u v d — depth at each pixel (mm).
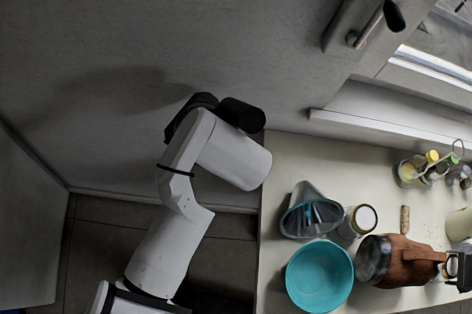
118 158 1038
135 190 1400
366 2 357
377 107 708
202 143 377
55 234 1280
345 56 466
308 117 677
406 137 706
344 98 698
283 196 722
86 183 1370
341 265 641
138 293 360
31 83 623
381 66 631
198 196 1408
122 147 947
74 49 522
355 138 791
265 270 655
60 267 1361
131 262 379
